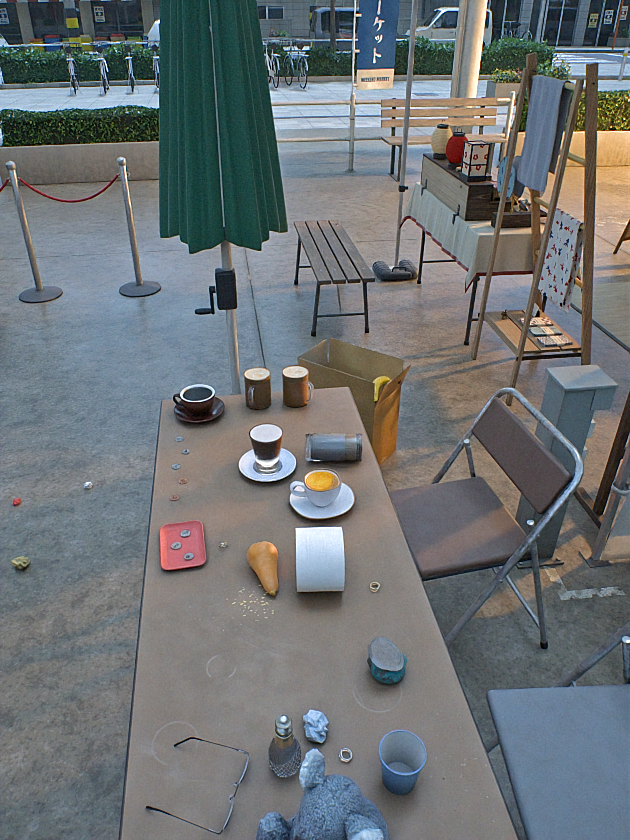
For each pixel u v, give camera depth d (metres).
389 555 1.444
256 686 1.166
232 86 1.924
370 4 6.973
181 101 1.958
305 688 1.163
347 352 2.887
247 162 2.014
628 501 2.205
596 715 1.387
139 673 1.189
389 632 1.267
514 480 1.798
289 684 1.170
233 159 2.022
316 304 3.875
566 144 2.616
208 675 1.186
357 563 1.423
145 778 1.025
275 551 1.385
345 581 1.379
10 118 7.063
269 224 2.222
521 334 3.104
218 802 0.994
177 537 1.489
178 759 1.052
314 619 1.294
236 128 1.979
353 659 1.215
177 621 1.290
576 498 2.679
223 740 1.080
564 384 1.981
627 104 7.901
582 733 1.353
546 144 2.866
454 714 1.118
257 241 2.129
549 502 1.678
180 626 1.280
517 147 7.909
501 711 1.398
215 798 0.999
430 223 4.151
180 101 1.958
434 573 1.756
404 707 1.130
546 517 1.676
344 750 1.061
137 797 1.000
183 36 1.839
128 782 1.020
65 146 7.211
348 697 1.147
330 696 1.149
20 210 4.222
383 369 2.811
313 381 2.760
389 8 7.002
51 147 7.196
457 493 2.023
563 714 1.390
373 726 1.101
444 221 3.914
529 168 3.003
